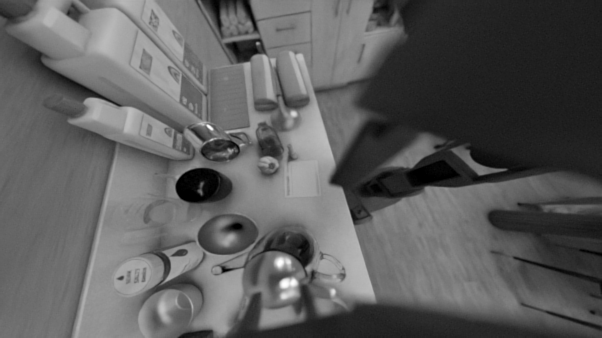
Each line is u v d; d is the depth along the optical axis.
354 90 1.563
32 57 0.232
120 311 0.258
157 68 0.301
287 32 0.998
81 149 0.262
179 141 0.365
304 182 0.365
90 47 0.217
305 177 0.369
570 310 0.913
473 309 0.949
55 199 0.224
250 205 0.359
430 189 1.196
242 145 0.375
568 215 0.784
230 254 0.249
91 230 0.252
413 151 1.306
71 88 0.266
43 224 0.209
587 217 0.723
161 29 0.335
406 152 1.308
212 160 0.363
